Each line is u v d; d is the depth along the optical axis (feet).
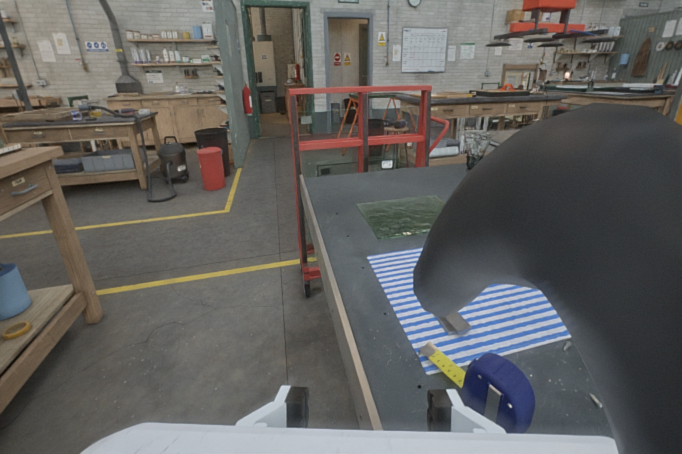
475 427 0.433
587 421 1.279
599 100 17.103
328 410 4.663
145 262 8.389
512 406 1.136
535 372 1.490
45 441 4.319
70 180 12.961
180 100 19.798
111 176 13.302
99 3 18.801
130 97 18.939
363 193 3.689
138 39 19.256
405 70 24.849
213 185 13.418
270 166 16.667
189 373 5.261
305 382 5.092
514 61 27.084
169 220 10.776
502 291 2.031
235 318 6.437
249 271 7.951
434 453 0.336
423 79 25.516
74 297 5.916
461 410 0.463
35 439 4.345
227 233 9.838
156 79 20.744
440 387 1.431
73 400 4.854
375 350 1.627
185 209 11.625
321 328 6.164
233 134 15.865
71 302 5.786
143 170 13.572
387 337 1.706
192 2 19.942
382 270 2.269
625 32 28.174
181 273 7.905
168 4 19.660
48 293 5.916
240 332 6.089
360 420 1.461
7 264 5.446
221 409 4.690
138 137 19.840
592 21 27.816
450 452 0.337
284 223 10.420
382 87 6.320
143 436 0.358
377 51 23.874
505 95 13.809
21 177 4.810
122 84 20.116
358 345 1.659
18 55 18.610
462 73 26.205
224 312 6.601
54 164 13.104
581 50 27.942
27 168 4.777
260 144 21.753
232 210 11.466
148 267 8.170
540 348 1.615
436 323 1.786
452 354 1.589
